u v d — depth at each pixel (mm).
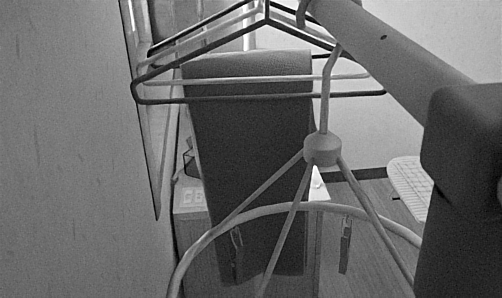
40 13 399
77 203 458
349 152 2700
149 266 860
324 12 296
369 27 233
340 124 2599
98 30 607
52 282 376
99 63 598
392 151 2731
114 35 710
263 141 894
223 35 2272
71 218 436
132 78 831
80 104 497
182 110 1854
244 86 839
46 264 366
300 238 1004
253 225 997
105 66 631
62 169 422
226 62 834
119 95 711
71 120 461
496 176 124
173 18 2051
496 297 152
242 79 762
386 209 2536
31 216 345
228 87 839
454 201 137
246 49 948
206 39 2078
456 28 2393
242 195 949
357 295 1999
